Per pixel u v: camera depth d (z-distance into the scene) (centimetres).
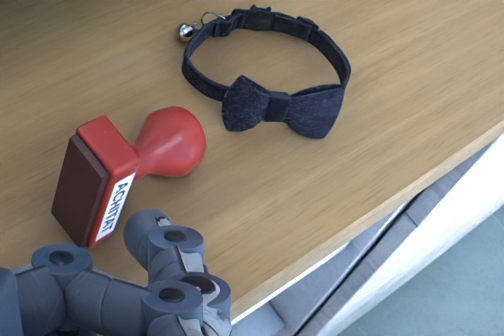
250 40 39.2
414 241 69.0
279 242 33.4
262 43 39.4
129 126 33.3
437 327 133.6
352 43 42.1
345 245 66.4
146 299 16.5
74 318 16.6
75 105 32.6
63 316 16.4
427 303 135.7
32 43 33.2
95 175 25.5
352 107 39.5
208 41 38.0
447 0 47.4
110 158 25.9
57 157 30.8
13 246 27.5
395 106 40.8
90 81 33.6
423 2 46.4
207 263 31.3
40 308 15.7
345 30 42.4
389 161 38.6
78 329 17.1
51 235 28.7
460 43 45.7
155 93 34.9
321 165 36.7
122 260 29.6
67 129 31.7
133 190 31.6
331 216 35.3
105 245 29.6
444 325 134.4
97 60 34.4
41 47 33.3
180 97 35.4
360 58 41.7
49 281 16.2
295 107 35.4
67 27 34.6
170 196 32.3
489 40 46.9
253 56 38.7
